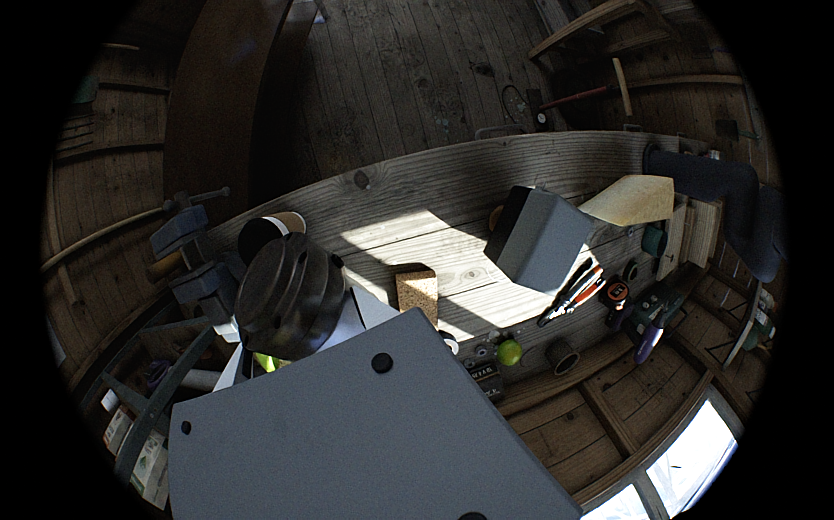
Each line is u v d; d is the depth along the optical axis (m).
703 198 0.176
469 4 0.750
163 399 0.174
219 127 0.552
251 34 0.423
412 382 0.051
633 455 0.180
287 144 0.994
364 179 0.296
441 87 0.964
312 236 0.317
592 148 0.299
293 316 0.090
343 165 1.074
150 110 0.524
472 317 0.398
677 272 0.472
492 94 0.989
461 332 0.409
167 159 0.536
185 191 0.218
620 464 0.183
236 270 0.299
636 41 0.381
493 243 0.275
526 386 0.484
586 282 0.372
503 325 0.415
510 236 0.243
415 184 0.305
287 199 0.293
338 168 1.075
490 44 0.868
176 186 0.591
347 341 0.066
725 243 0.328
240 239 0.201
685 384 0.232
